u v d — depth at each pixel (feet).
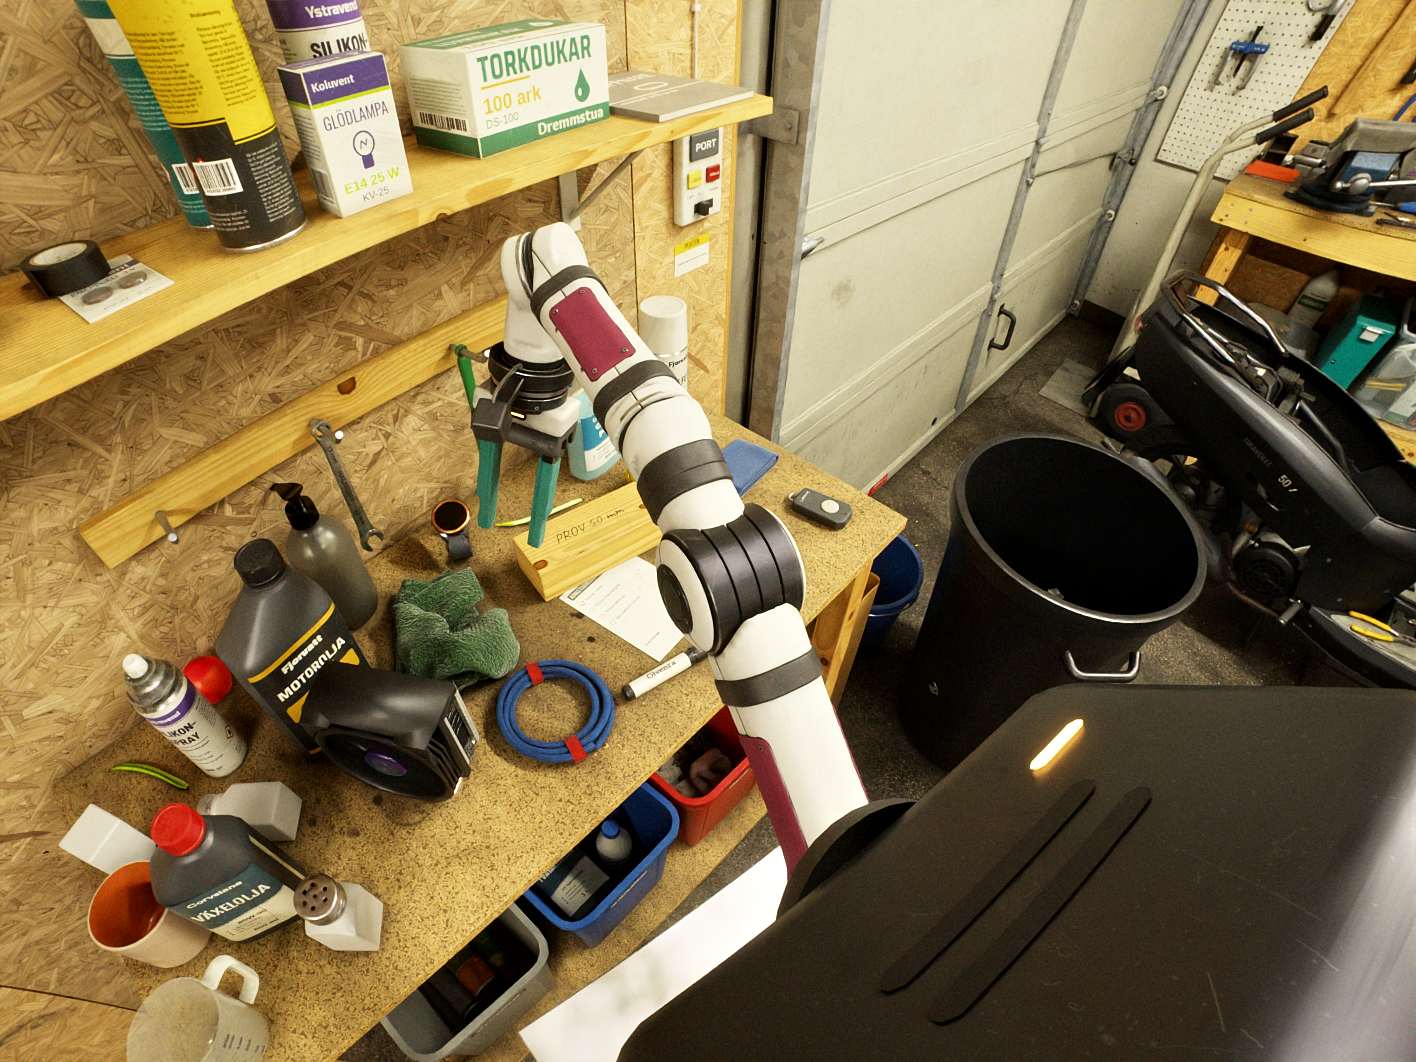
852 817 0.339
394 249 2.178
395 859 2.053
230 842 1.587
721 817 4.606
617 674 2.492
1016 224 6.314
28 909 2.321
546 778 2.239
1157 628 3.526
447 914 1.951
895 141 4.049
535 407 1.779
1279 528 5.112
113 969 2.808
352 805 2.162
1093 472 4.491
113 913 1.734
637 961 2.315
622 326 1.417
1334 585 5.022
